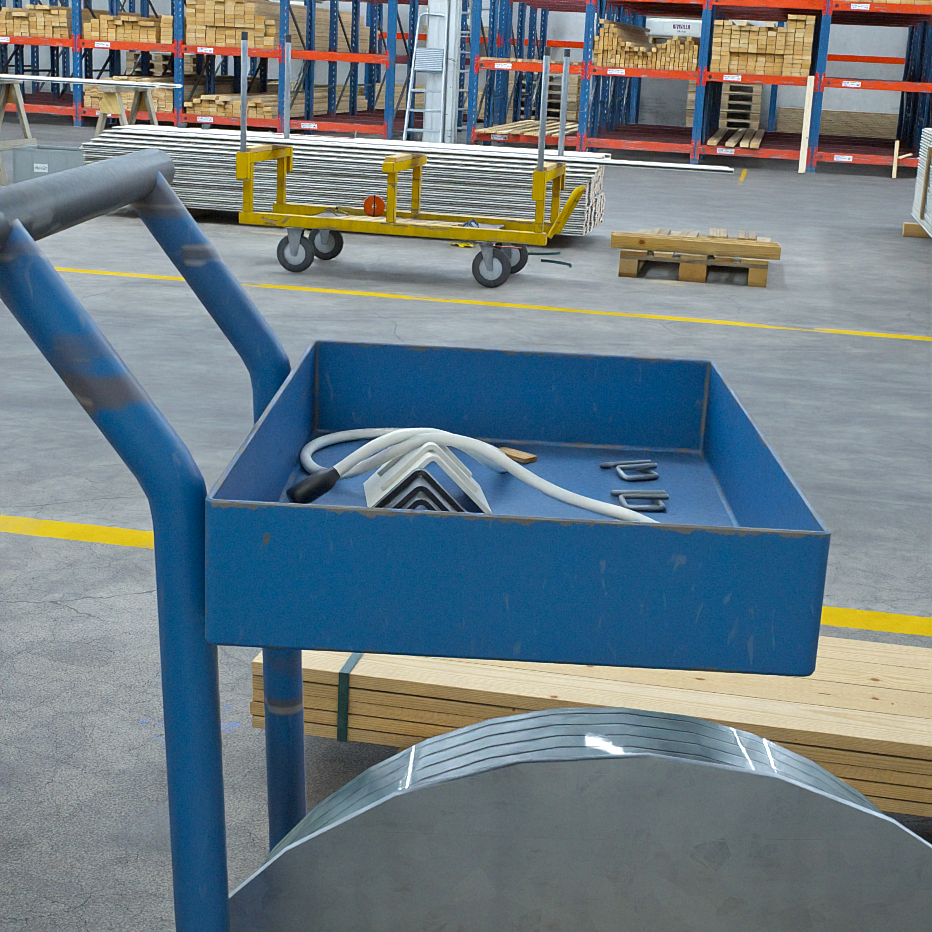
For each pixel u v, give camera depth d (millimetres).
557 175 7904
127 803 2356
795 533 679
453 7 18225
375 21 22559
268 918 847
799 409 5337
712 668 697
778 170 17917
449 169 9452
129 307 6665
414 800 827
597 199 9808
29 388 5059
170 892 2117
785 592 686
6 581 3278
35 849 2210
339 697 2365
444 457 903
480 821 829
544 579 687
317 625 695
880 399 5569
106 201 862
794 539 680
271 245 8952
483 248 7695
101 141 9974
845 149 18746
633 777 821
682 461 1053
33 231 730
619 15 20976
